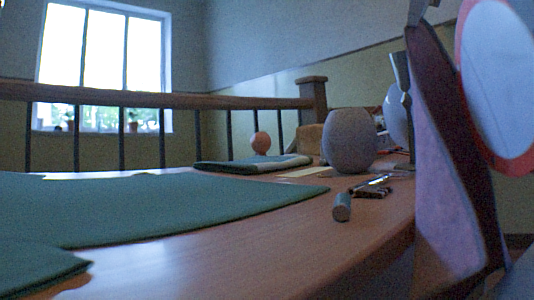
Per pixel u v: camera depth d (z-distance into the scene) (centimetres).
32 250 14.4
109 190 37.4
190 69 368.3
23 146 236.3
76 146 62.4
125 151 294.2
